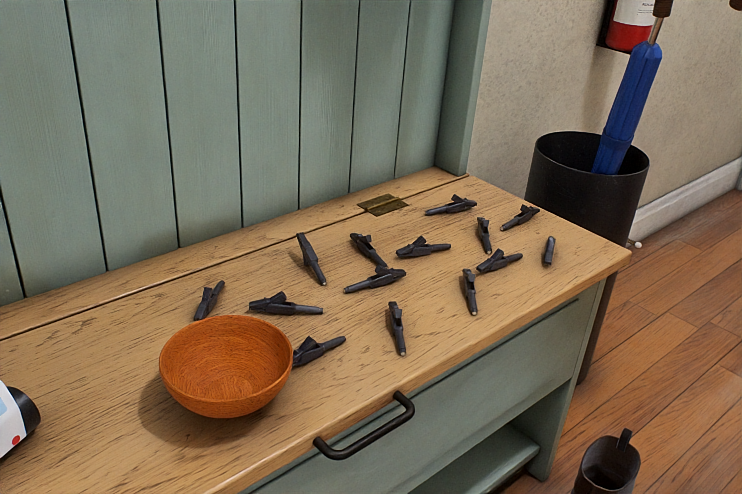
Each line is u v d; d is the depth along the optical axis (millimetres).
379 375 687
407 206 1011
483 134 1256
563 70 1340
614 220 1182
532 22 1210
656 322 1604
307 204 987
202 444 596
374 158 1039
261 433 611
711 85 1851
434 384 768
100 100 721
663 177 1903
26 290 757
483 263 857
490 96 1221
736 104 2033
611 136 1092
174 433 605
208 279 815
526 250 921
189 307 765
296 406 643
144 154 781
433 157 1133
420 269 864
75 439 592
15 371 660
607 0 1338
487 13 988
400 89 1013
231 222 908
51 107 690
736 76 1940
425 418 784
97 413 620
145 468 570
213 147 839
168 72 758
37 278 759
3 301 745
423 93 1050
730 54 1846
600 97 1481
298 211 977
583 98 1436
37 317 733
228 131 844
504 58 1201
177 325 736
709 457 1248
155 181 806
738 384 1430
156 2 720
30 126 685
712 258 1881
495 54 1180
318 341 728
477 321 776
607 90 1489
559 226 987
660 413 1340
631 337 1547
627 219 1200
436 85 1062
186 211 853
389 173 1077
